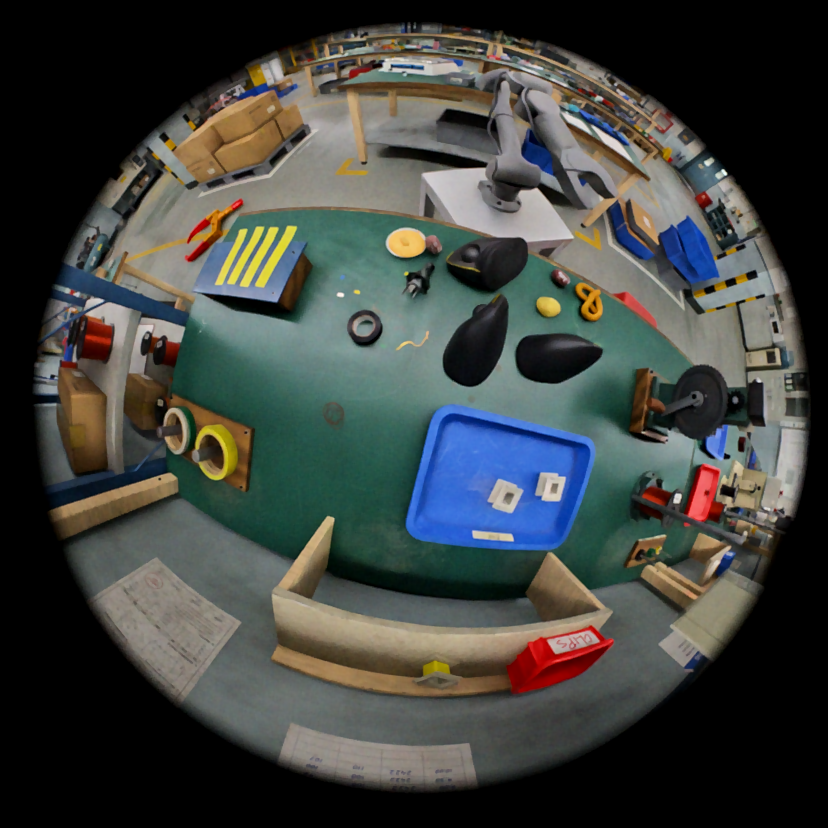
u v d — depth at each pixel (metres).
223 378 0.364
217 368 0.363
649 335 0.405
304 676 0.143
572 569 0.406
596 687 0.112
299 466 0.375
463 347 0.329
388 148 1.084
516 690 0.129
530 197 0.435
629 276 1.187
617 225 1.103
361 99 1.031
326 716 0.088
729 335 1.325
